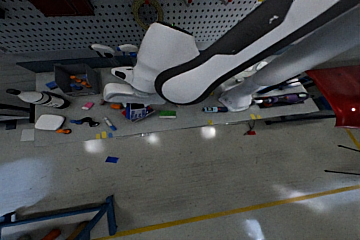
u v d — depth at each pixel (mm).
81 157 1370
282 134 1584
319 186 1421
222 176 1394
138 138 1467
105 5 388
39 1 328
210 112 668
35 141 575
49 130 593
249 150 1499
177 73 145
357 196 1412
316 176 1452
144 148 1437
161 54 184
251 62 125
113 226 1141
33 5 363
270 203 1339
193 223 1247
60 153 1370
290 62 299
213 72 137
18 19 396
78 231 1015
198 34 556
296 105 711
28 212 1198
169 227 1226
